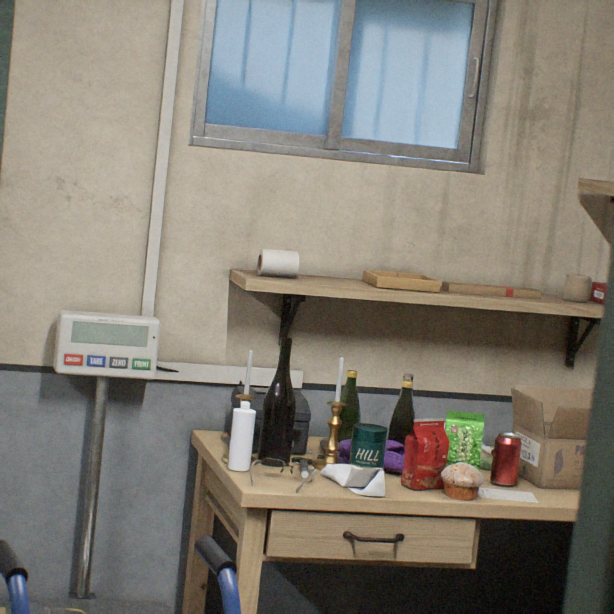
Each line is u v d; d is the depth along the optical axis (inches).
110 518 175.73
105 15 168.02
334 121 178.00
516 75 179.26
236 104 177.14
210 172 172.90
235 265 174.97
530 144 180.78
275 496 152.80
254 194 174.34
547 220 182.53
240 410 159.14
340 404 163.78
